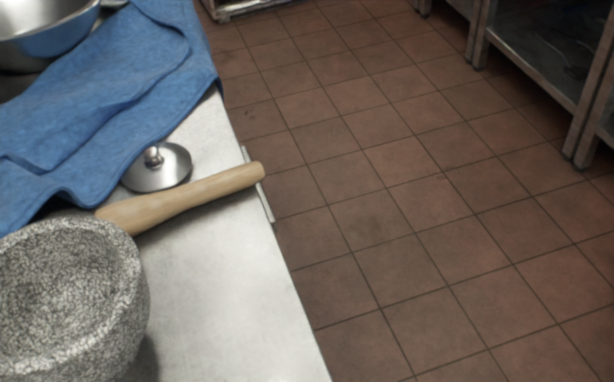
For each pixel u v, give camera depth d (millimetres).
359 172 1887
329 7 2695
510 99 2120
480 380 1358
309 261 1637
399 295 1539
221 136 731
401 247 1655
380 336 1455
